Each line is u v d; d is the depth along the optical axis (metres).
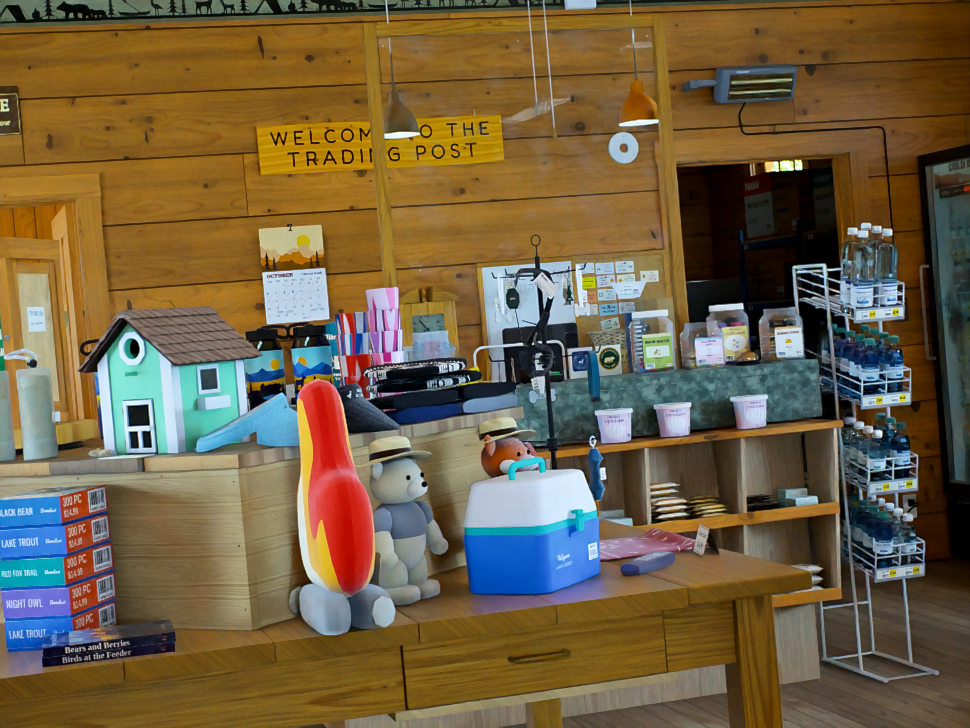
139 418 3.086
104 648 2.761
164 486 3.009
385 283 5.867
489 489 3.093
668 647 3.059
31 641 2.911
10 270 3.438
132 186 7.416
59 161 7.331
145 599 3.050
